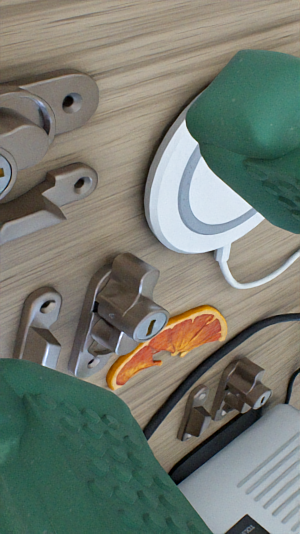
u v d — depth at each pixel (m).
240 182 0.081
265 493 0.432
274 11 0.213
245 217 0.268
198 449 0.447
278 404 0.491
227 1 0.195
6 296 0.211
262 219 0.282
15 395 0.077
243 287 0.313
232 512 0.423
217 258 0.284
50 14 0.156
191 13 0.188
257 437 0.466
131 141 0.205
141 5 0.173
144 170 0.219
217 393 0.407
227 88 0.074
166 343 0.310
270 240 0.321
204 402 0.405
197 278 0.294
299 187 0.070
